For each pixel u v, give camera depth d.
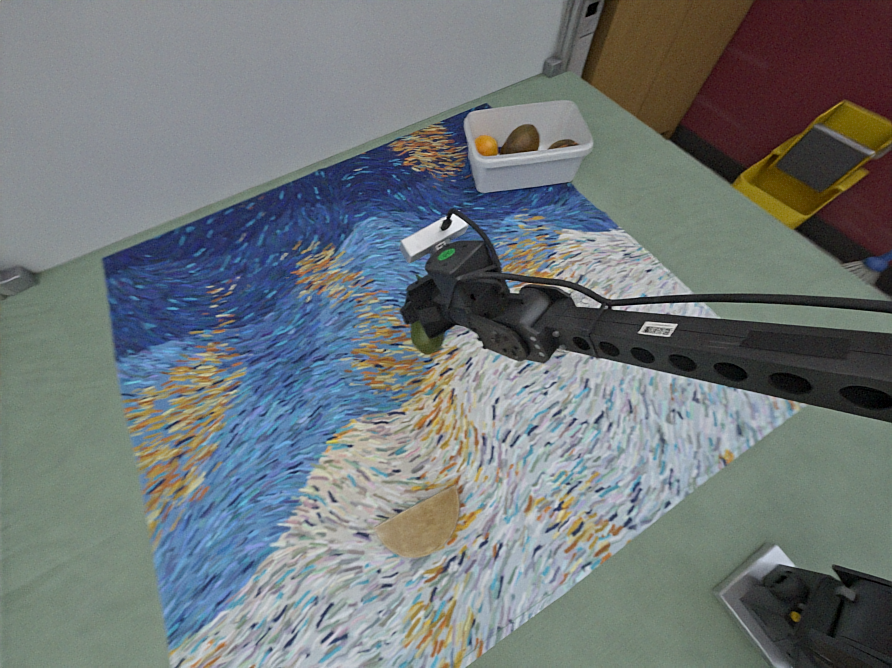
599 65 1.209
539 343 0.322
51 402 0.620
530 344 0.336
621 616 0.461
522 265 0.716
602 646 0.448
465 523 0.514
